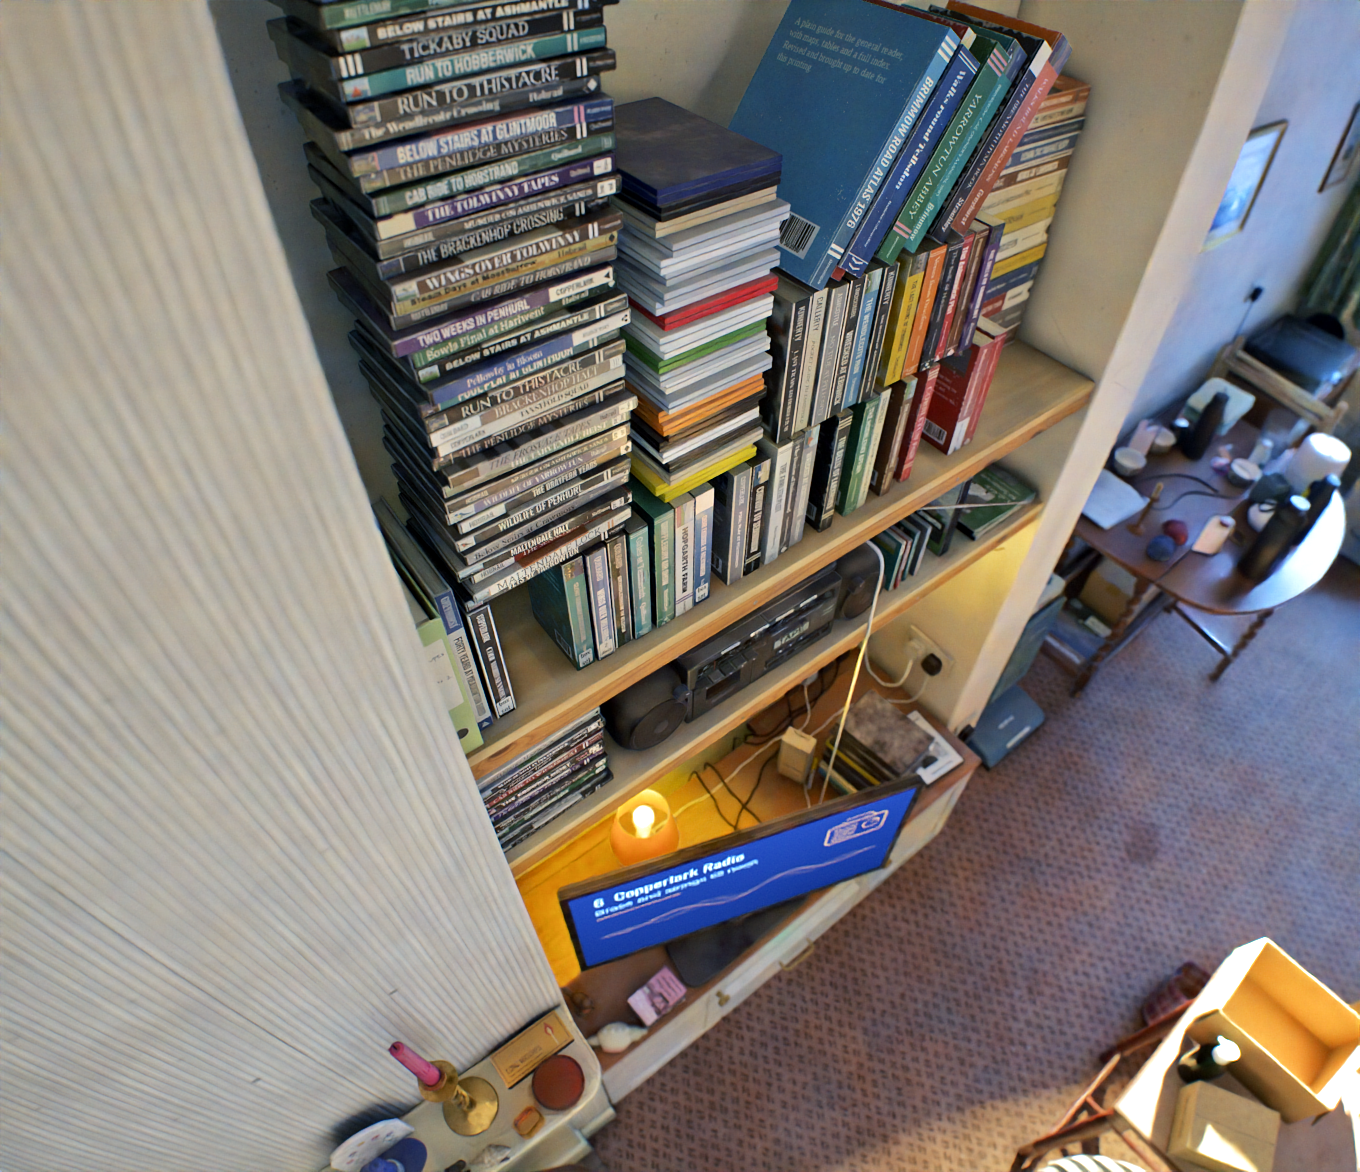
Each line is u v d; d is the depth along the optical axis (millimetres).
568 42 528
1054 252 1368
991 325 1155
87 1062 575
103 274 299
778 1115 2040
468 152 532
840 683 2332
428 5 456
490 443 689
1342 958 2293
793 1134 2009
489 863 792
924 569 1498
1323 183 2705
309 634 479
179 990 598
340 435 414
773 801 2082
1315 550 2455
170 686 435
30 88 246
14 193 262
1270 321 3328
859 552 1328
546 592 930
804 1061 2132
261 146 704
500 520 739
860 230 820
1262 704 2938
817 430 991
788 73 842
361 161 487
